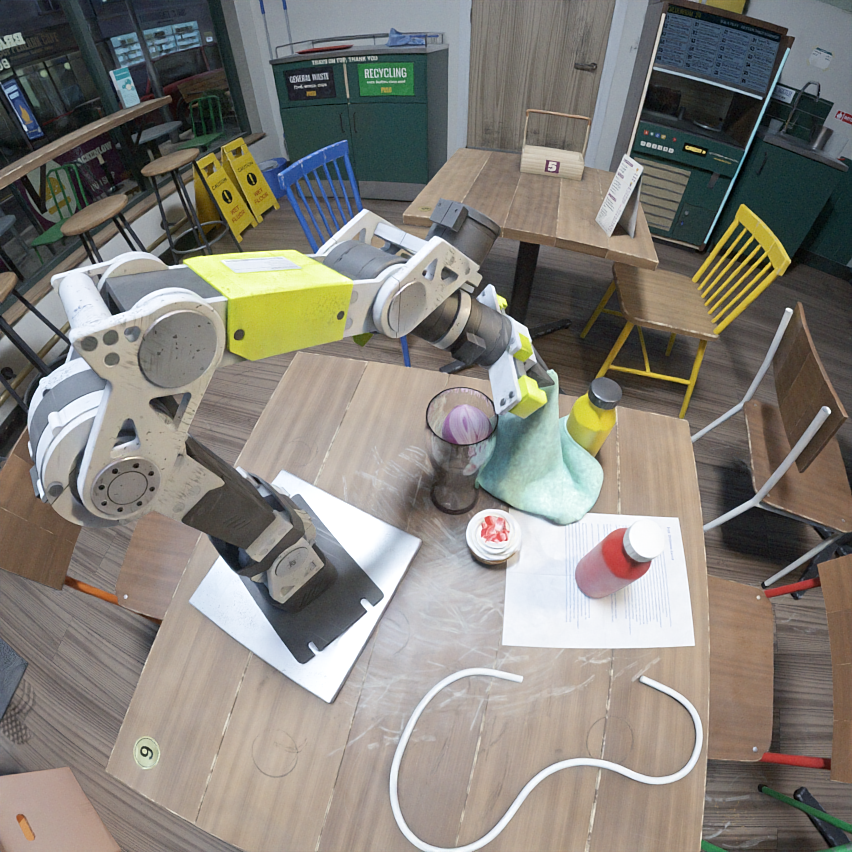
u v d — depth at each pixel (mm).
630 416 599
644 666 389
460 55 2122
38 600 1058
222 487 230
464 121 2532
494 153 1338
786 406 756
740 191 1911
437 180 1151
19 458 524
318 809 308
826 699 840
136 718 346
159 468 173
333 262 254
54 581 543
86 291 134
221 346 166
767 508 831
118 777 303
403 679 395
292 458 562
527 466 487
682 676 376
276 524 295
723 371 1684
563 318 1875
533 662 402
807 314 2023
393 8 1933
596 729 353
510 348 348
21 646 953
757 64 1334
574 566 466
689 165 1882
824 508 788
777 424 950
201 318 149
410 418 601
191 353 154
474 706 376
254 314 178
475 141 2647
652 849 269
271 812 303
